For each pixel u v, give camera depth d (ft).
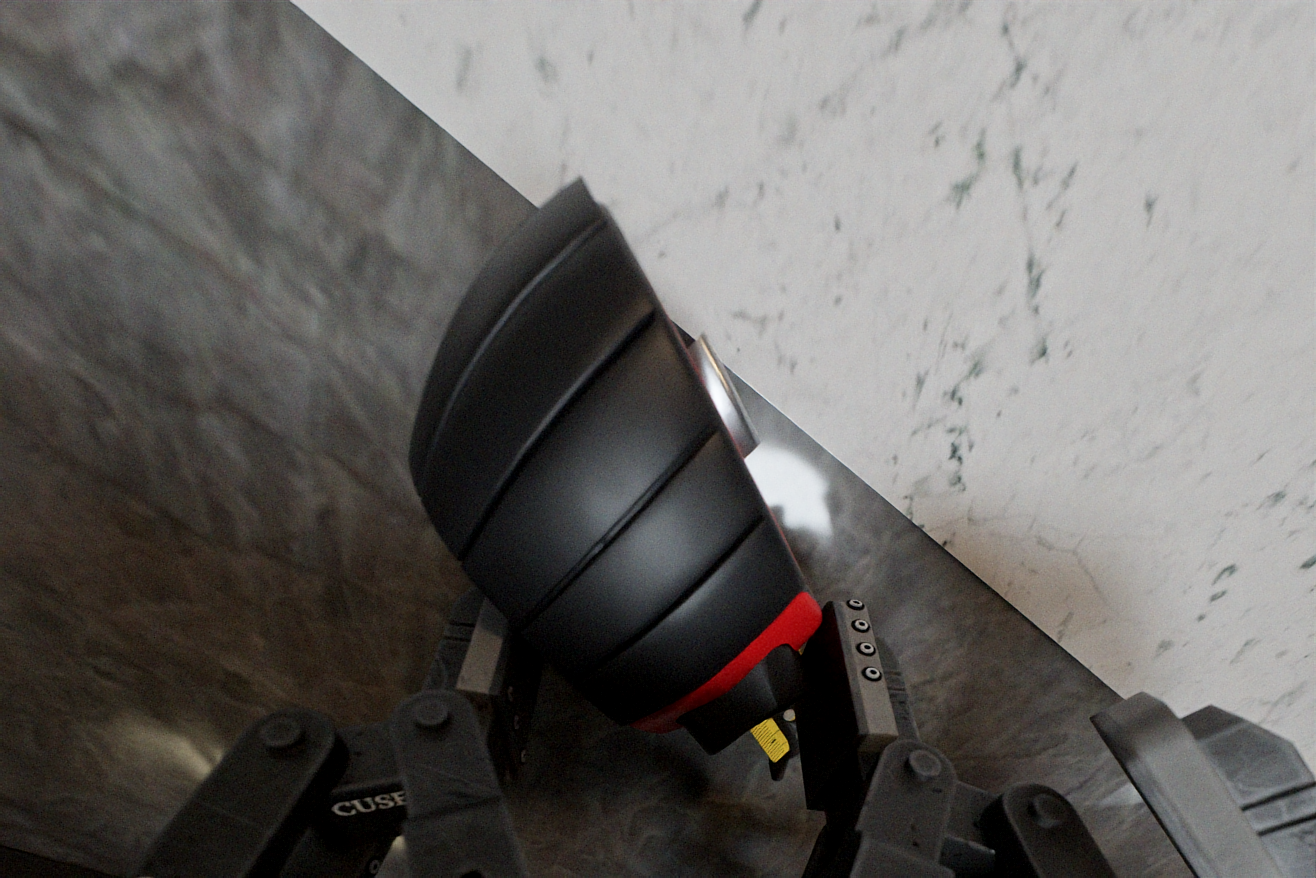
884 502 0.387
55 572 0.429
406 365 0.334
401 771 0.213
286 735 0.210
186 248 0.299
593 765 0.571
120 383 0.342
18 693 0.513
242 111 0.265
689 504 0.198
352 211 0.288
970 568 0.418
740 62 0.252
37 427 0.359
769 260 0.298
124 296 0.313
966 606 0.442
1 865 0.661
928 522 0.394
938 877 0.195
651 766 0.571
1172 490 0.378
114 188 0.283
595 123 0.265
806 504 0.388
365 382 0.341
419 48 0.250
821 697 0.311
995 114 0.262
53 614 0.455
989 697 0.505
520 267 0.175
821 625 0.321
